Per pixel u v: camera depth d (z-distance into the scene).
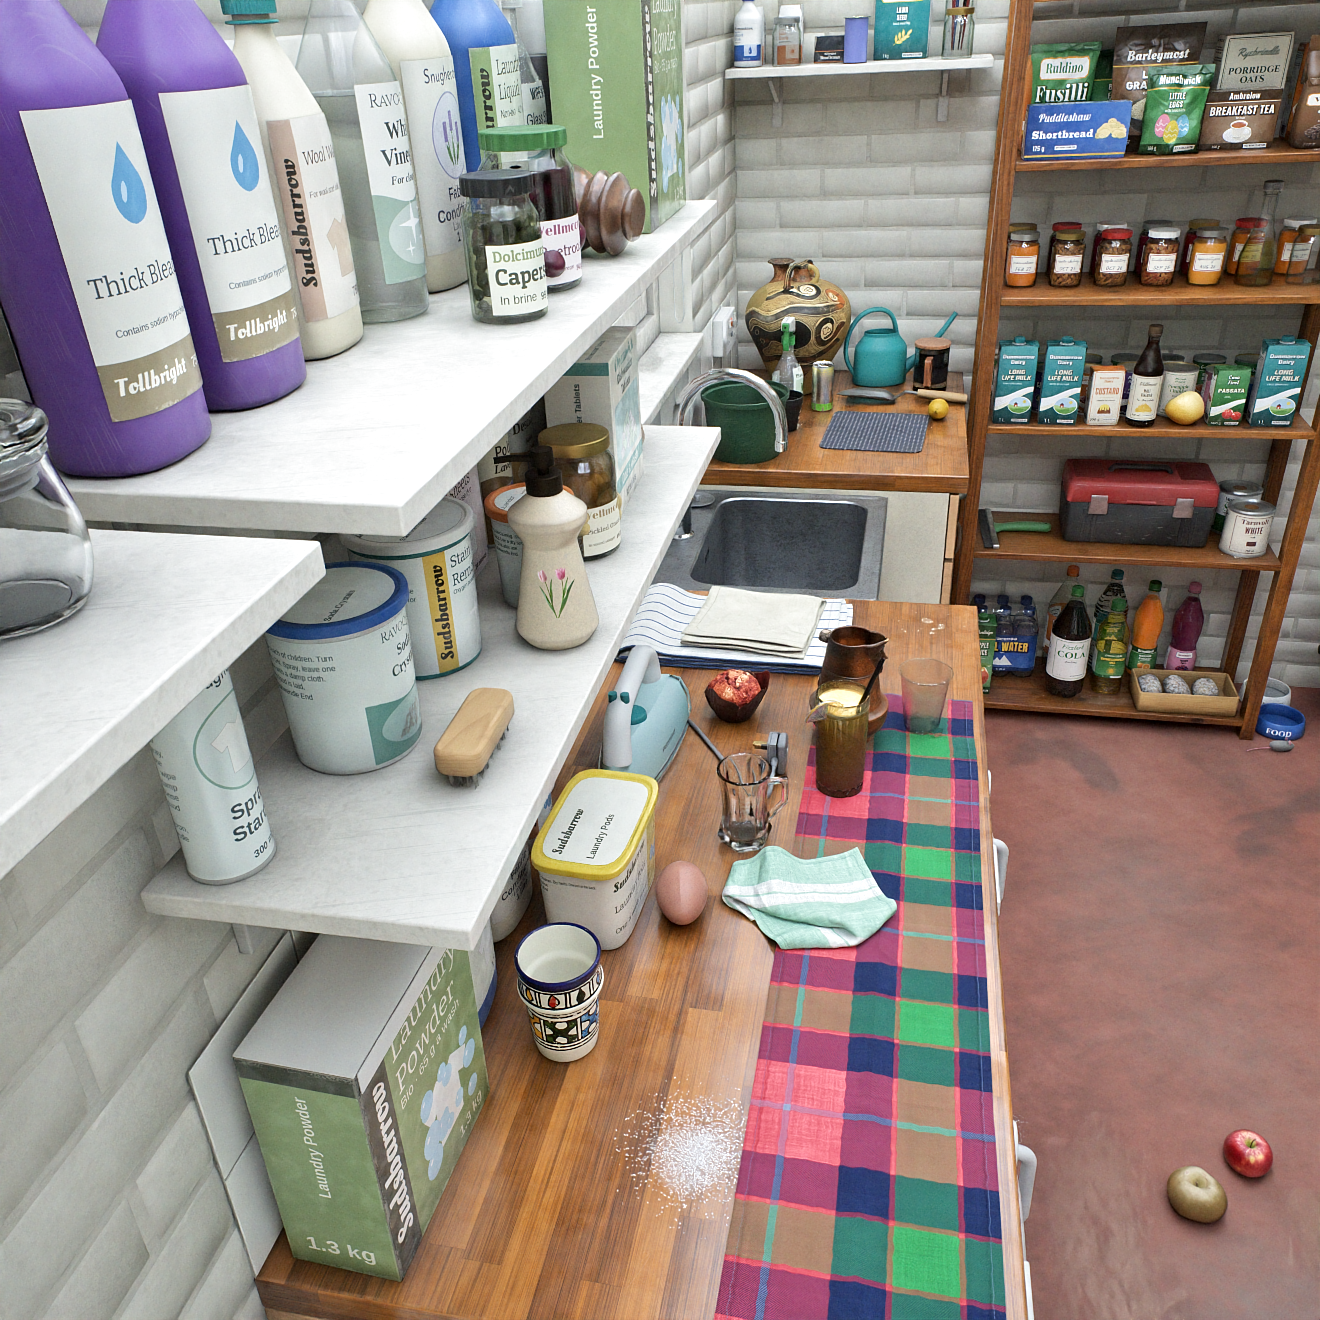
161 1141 0.820
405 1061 0.909
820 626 1.842
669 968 1.230
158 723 0.424
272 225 0.704
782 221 3.010
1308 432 2.712
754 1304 0.913
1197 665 3.379
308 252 0.776
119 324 0.581
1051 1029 2.291
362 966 0.922
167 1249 0.834
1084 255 2.907
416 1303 0.927
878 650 1.499
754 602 1.906
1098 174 2.812
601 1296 0.925
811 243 3.022
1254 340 2.922
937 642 1.820
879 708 1.542
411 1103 0.928
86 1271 0.749
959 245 2.951
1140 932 2.513
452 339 0.849
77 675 0.430
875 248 2.996
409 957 0.928
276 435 0.669
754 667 1.761
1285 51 2.538
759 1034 1.147
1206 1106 2.126
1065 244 2.733
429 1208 0.984
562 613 0.985
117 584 0.498
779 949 1.245
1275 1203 1.959
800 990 1.193
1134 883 2.649
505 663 0.991
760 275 3.088
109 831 0.736
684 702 1.612
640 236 1.190
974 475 2.921
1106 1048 2.246
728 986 1.204
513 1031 1.164
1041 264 2.937
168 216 0.652
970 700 1.668
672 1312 0.912
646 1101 1.083
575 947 1.137
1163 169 2.780
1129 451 3.116
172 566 0.513
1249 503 2.929
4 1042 0.663
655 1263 0.946
